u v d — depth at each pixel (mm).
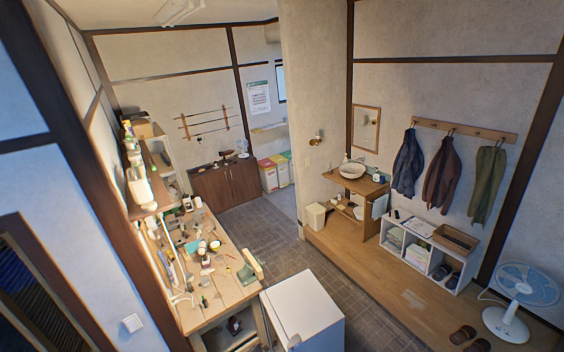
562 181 1716
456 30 1946
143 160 2032
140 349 1538
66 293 1191
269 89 4591
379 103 2752
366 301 2707
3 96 880
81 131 1025
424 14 2098
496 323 2089
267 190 4851
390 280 2600
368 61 2693
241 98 4356
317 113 2967
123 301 1374
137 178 1358
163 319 1549
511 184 1964
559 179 1725
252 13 3127
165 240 2602
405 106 2507
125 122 2382
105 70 3244
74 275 1197
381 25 2445
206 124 4184
